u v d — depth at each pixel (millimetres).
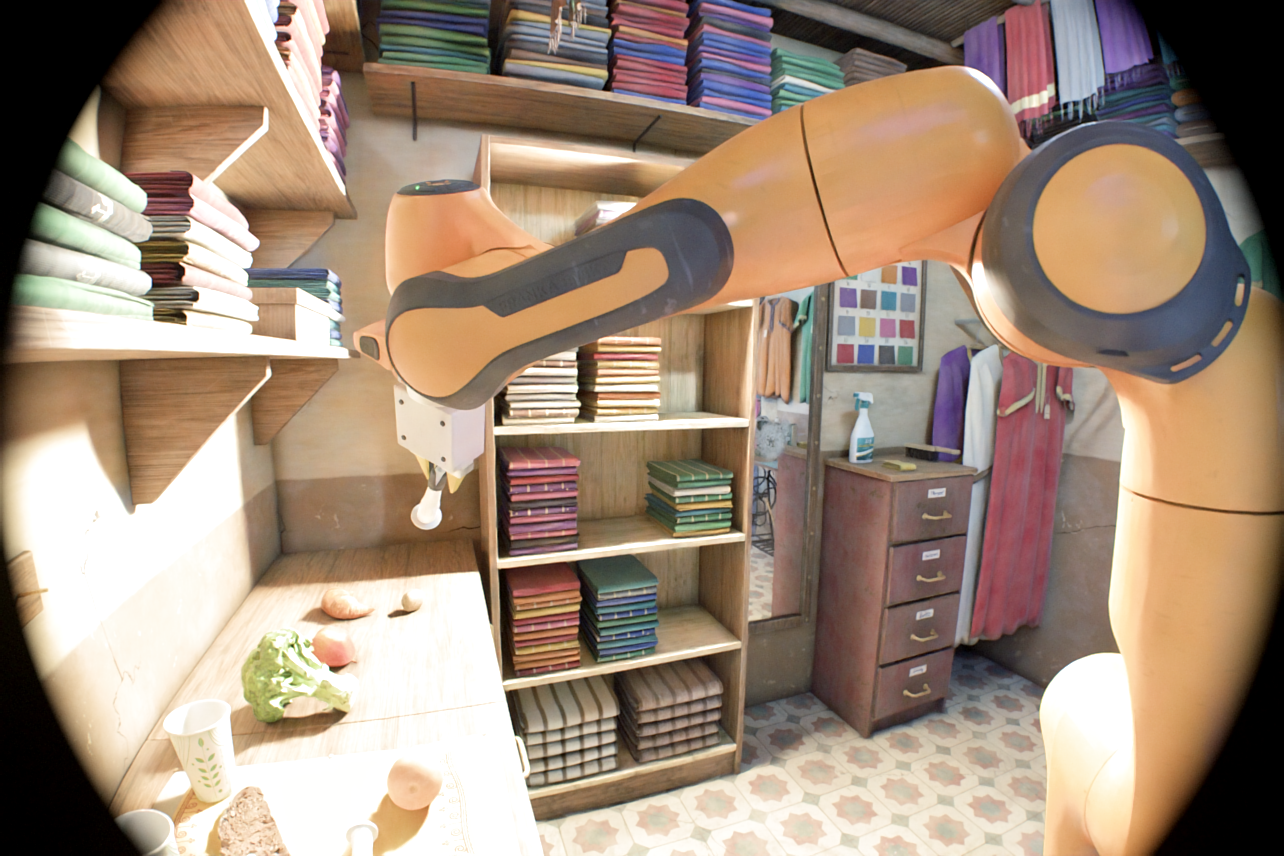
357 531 1680
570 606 1622
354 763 715
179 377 780
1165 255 190
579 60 1490
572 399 1545
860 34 1801
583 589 1806
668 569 2055
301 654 849
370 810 636
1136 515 274
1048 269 216
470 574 1462
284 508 1599
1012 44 1569
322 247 1548
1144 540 267
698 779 1848
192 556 987
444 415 541
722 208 312
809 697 2344
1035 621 2208
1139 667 265
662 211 309
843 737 2069
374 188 1575
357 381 1629
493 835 619
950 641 2119
